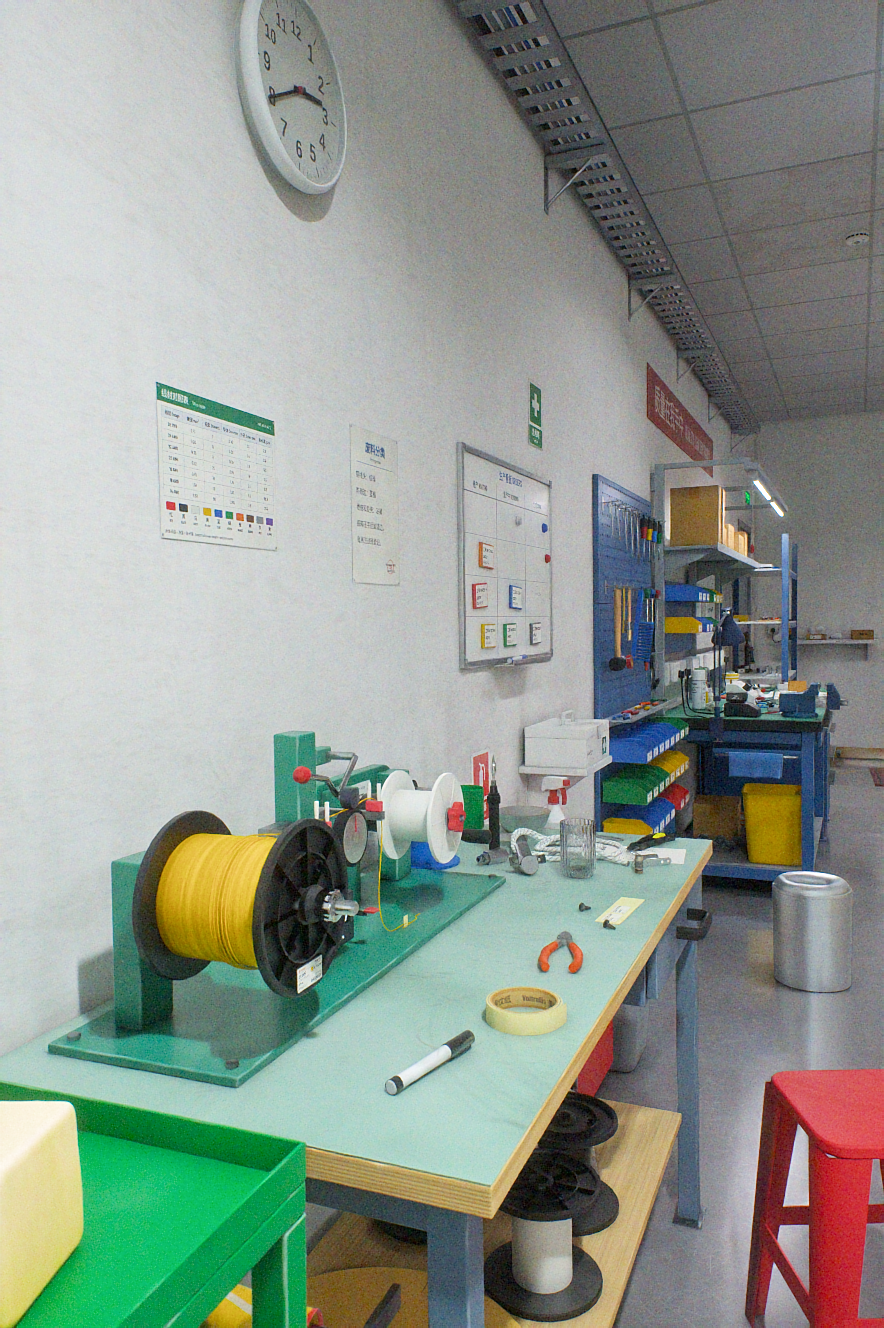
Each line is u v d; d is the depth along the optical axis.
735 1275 1.972
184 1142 0.718
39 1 1.181
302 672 1.728
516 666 2.817
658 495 4.593
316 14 1.675
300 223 1.718
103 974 1.279
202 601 1.464
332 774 1.829
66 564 1.214
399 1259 1.665
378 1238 1.721
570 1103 1.858
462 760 2.434
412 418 2.150
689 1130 2.132
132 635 1.324
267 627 1.625
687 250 4.862
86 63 1.249
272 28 1.579
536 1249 1.561
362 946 1.433
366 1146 0.915
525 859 1.861
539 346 2.999
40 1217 0.570
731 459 4.471
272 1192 0.644
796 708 4.512
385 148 2.022
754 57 3.226
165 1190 0.673
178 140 1.413
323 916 1.067
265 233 1.617
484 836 1.737
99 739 1.268
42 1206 0.573
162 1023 1.172
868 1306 1.888
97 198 1.265
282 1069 1.073
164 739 1.386
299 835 1.087
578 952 1.390
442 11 2.292
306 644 1.740
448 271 2.333
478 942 1.480
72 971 1.229
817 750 5.663
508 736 2.755
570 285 3.313
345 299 1.868
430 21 2.229
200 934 1.068
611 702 3.815
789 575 6.546
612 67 3.261
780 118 3.616
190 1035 1.136
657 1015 3.229
